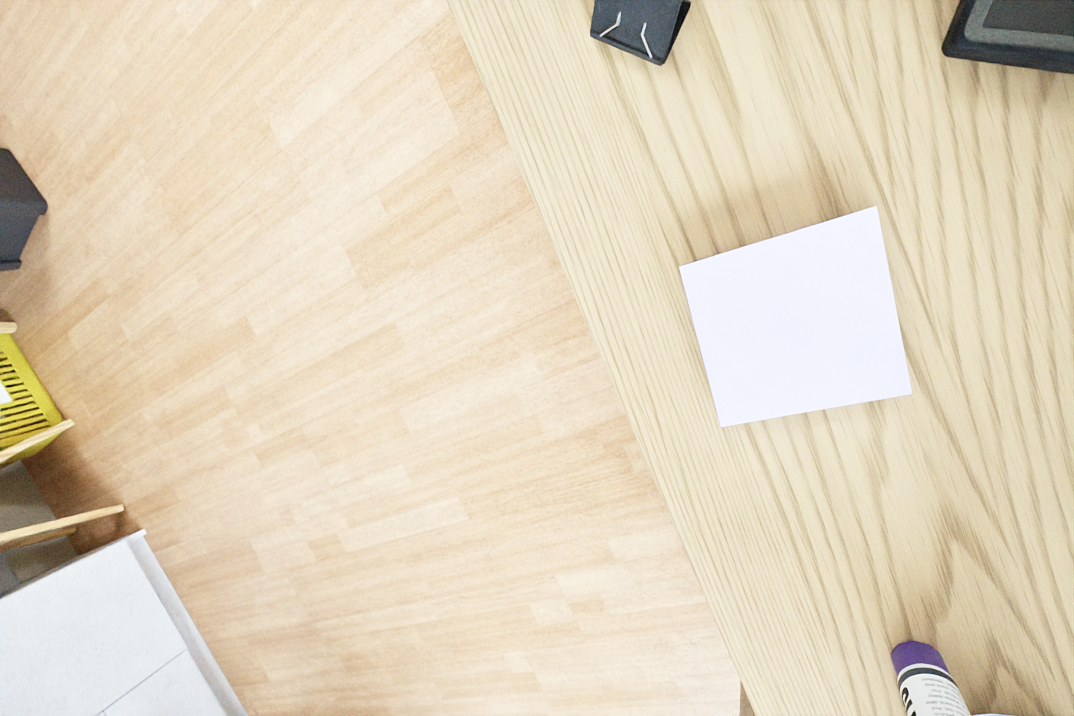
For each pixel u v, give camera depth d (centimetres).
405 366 119.3
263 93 111.9
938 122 16.9
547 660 129.8
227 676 186.9
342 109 106.3
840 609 22.7
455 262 107.2
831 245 18.2
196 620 183.4
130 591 168.1
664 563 110.1
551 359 105.8
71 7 123.9
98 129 132.2
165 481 165.9
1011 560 19.8
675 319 21.7
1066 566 19.2
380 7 97.5
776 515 22.5
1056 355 17.5
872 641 22.6
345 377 126.7
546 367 106.7
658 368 22.5
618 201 21.1
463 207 103.1
